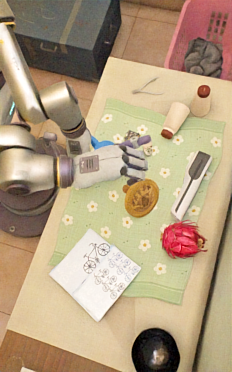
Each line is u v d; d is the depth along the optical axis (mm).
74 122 907
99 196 1193
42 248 1161
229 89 1270
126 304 1085
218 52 2034
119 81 1322
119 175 720
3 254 1987
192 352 1033
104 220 1167
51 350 1077
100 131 1266
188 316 1059
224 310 834
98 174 724
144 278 1100
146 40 2325
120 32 2362
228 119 1236
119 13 2266
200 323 1053
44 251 1156
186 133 1233
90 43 1972
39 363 1070
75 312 1092
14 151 720
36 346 1084
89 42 1975
